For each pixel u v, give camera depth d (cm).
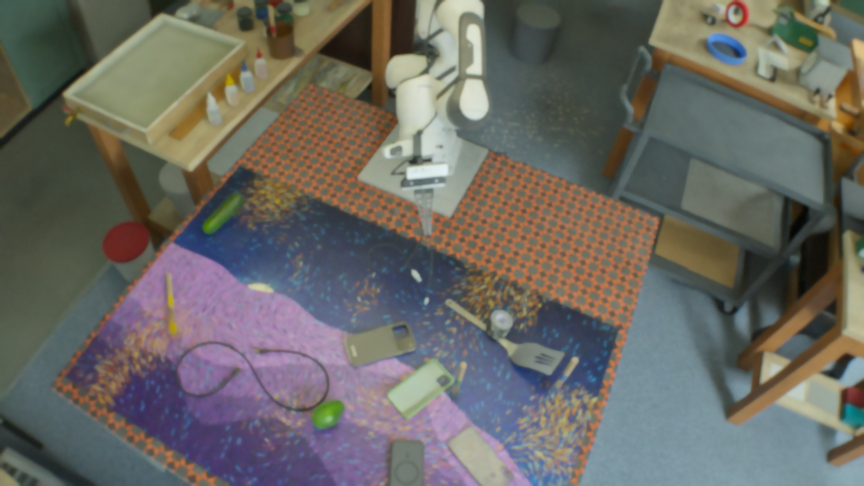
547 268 164.3
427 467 129.4
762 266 277.7
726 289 251.1
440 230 168.7
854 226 212.1
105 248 226.6
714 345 249.2
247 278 153.6
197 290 150.0
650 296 261.6
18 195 262.8
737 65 226.7
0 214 255.1
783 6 264.9
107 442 201.0
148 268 152.6
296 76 297.4
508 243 168.2
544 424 137.6
